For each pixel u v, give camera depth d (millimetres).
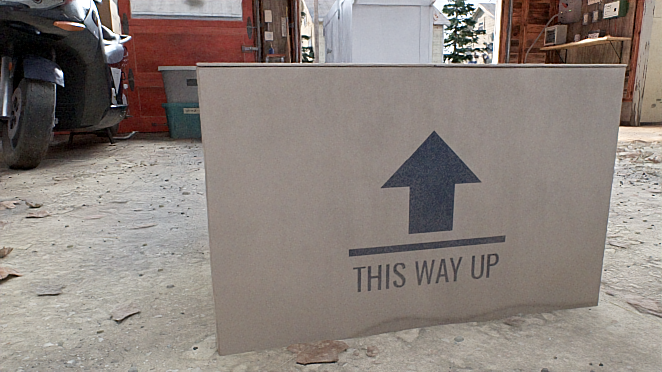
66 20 2140
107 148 3152
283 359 558
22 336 628
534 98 593
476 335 606
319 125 537
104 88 2620
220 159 519
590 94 610
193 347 586
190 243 1026
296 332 585
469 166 590
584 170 634
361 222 573
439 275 615
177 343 601
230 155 521
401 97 553
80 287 791
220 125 512
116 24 3669
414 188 580
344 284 585
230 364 549
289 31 4924
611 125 629
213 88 503
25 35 2051
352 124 546
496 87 579
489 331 617
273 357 562
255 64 509
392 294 605
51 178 1928
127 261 920
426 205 588
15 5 1897
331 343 588
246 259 551
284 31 4800
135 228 1162
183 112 3848
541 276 653
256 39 4768
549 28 5259
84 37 2352
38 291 766
